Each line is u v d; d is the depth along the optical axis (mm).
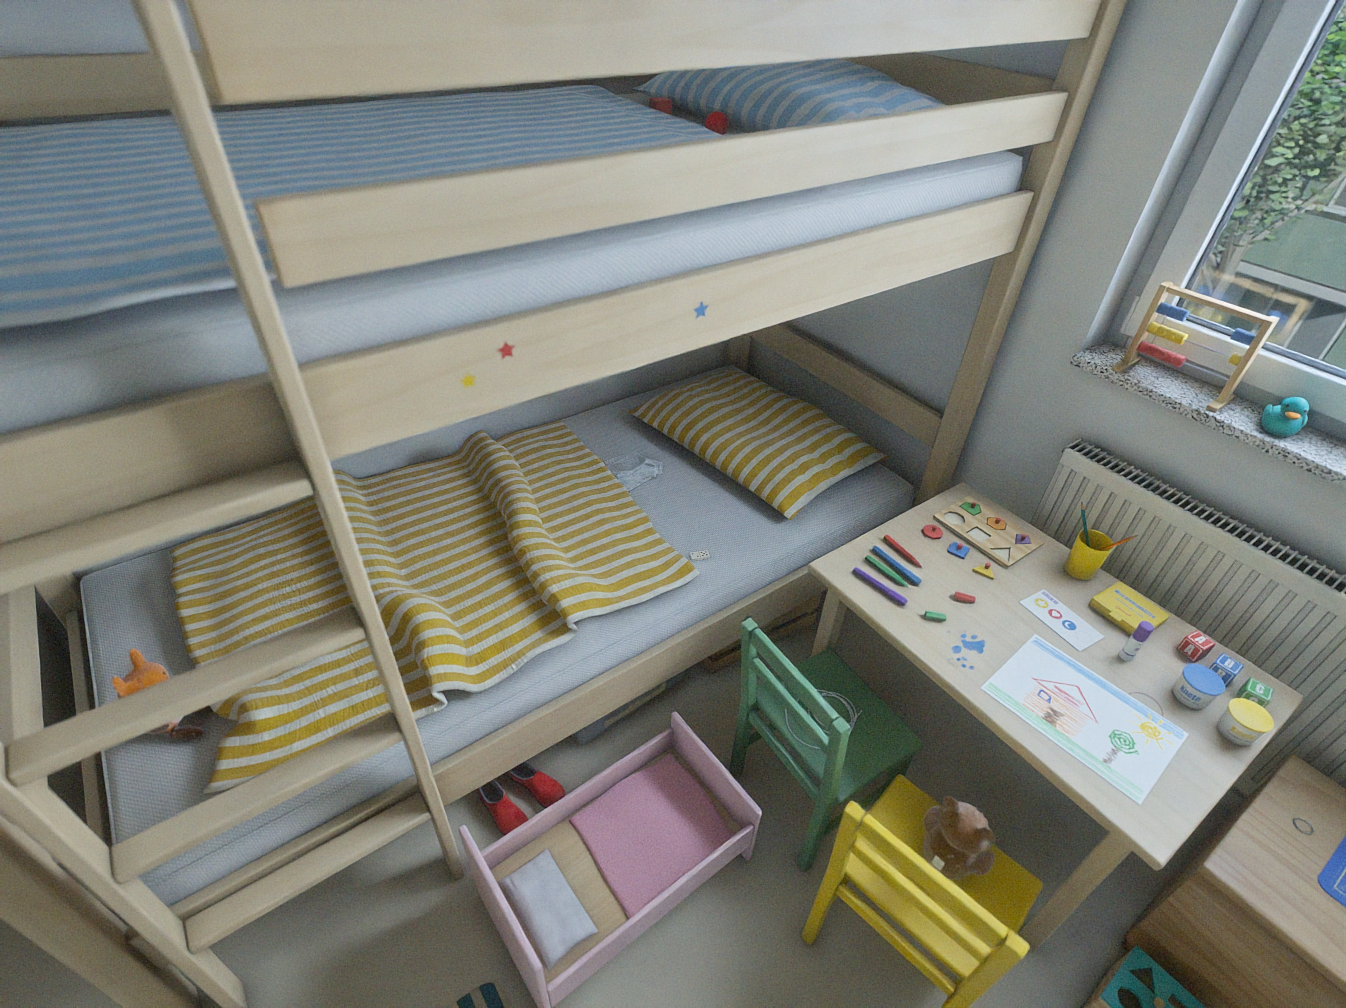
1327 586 1376
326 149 1172
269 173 1062
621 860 1514
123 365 759
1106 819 1185
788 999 1428
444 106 1446
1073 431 1775
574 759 1803
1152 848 1147
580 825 1566
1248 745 1302
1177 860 1680
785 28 978
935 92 1683
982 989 1113
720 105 1541
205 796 1295
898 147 1233
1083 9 1325
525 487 1869
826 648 1741
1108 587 1596
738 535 1898
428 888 1556
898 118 1196
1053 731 1303
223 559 1686
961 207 1451
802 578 1905
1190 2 1316
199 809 1090
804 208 1225
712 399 2228
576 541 1790
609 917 1433
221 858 1237
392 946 1468
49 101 1253
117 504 805
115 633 1562
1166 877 1648
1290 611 1437
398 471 1991
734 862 1626
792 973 1463
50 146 1106
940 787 1791
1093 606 1542
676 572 1734
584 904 1450
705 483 2064
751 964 1472
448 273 928
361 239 804
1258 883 1252
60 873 1058
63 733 885
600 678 1610
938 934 1250
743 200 1097
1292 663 1467
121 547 774
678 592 1729
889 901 1288
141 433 780
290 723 1365
